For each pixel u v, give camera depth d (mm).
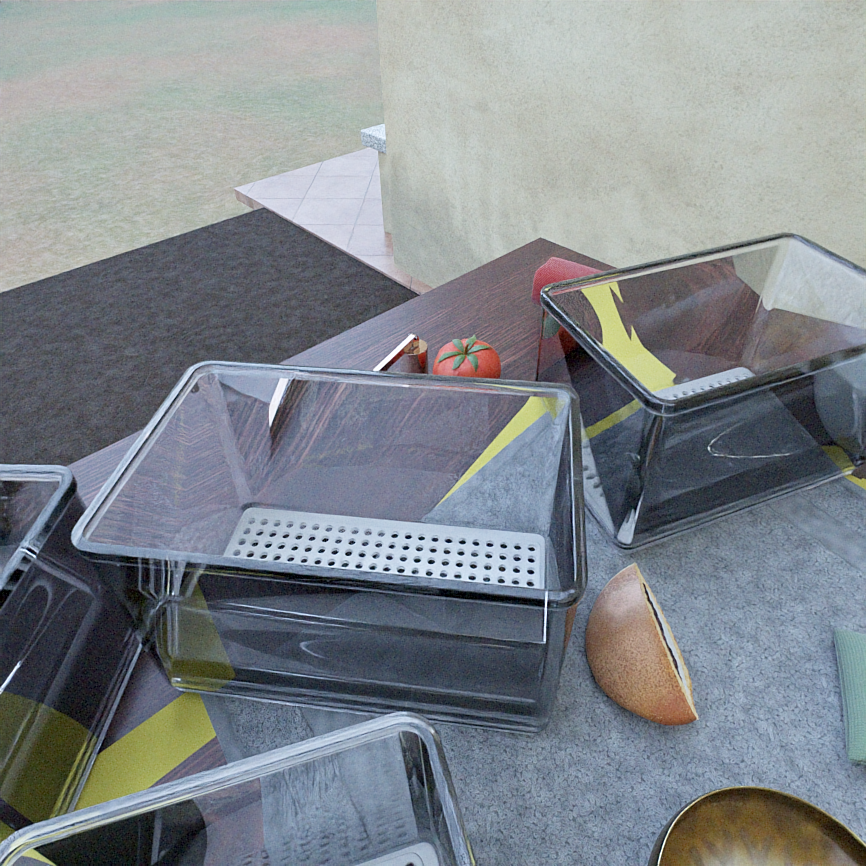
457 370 524
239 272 2678
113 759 336
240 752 334
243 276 2652
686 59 1426
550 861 295
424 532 421
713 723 341
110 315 2439
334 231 2932
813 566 414
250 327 2359
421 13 1937
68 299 2535
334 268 2691
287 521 430
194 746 340
